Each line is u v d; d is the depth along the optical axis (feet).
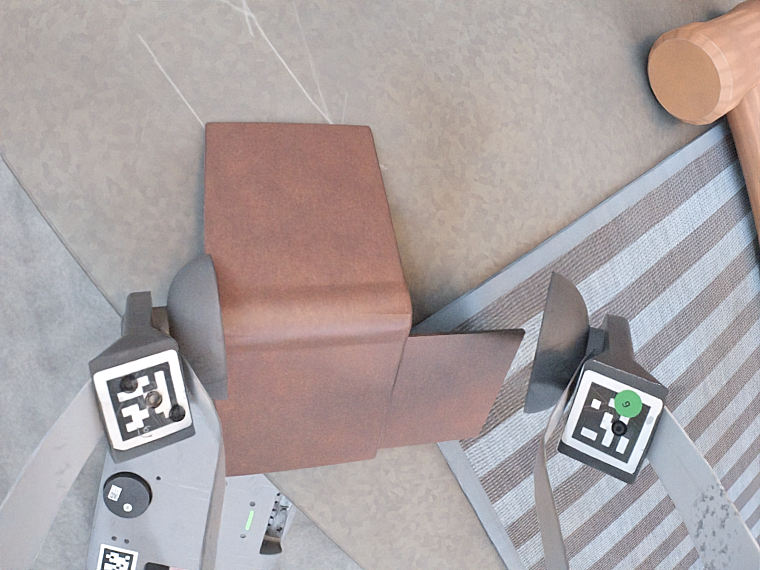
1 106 0.424
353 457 0.578
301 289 0.435
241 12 0.495
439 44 0.572
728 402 0.815
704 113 0.615
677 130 0.716
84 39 0.444
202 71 0.490
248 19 0.498
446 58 0.576
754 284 0.809
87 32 0.444
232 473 0.538
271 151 0.497
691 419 0.779
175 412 0.337
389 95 0.559
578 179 0.656
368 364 0.479
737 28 0.585
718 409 0.806
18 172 0.439
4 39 0.415
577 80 0.642
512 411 0.644
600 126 0.662
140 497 2.191
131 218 0.484
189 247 0.506
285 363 0.449
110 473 2.185
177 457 2.284
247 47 0.502
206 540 0.205
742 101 0.648
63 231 0.462
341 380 0.484
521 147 0.622
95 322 2.571
